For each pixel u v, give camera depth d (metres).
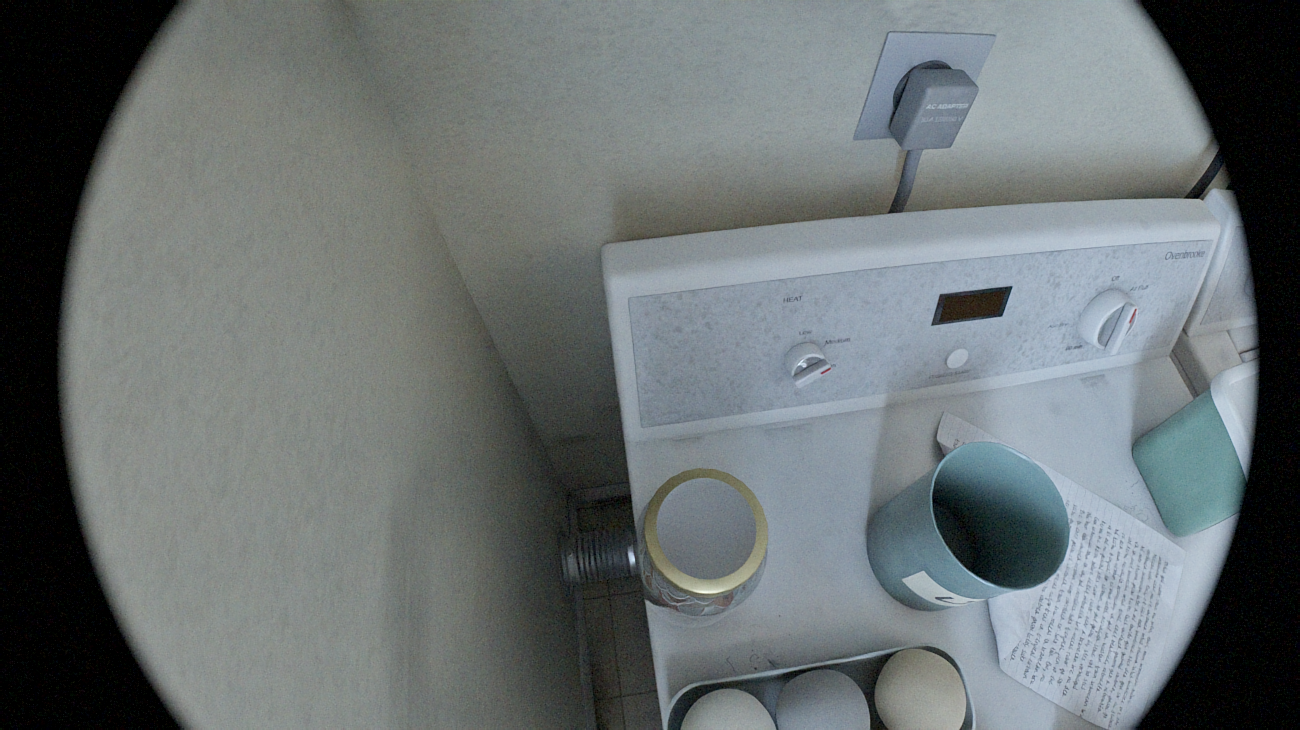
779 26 0.416
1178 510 0.436
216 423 0.196
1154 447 0.464
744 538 0.307
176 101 0.180
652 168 0.524
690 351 0.454
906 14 0.416
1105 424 0.518
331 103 0.323
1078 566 0.441
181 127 0.184
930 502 0.346
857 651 0.413
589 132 0.478
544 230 0.572
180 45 0.178
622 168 0.518
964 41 0.438
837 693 0.341
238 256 0.221
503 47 0.398
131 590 0.137
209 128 0.203
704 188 0.557
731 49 0.429
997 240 0.435
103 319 0.142
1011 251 0.442
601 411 0.974
